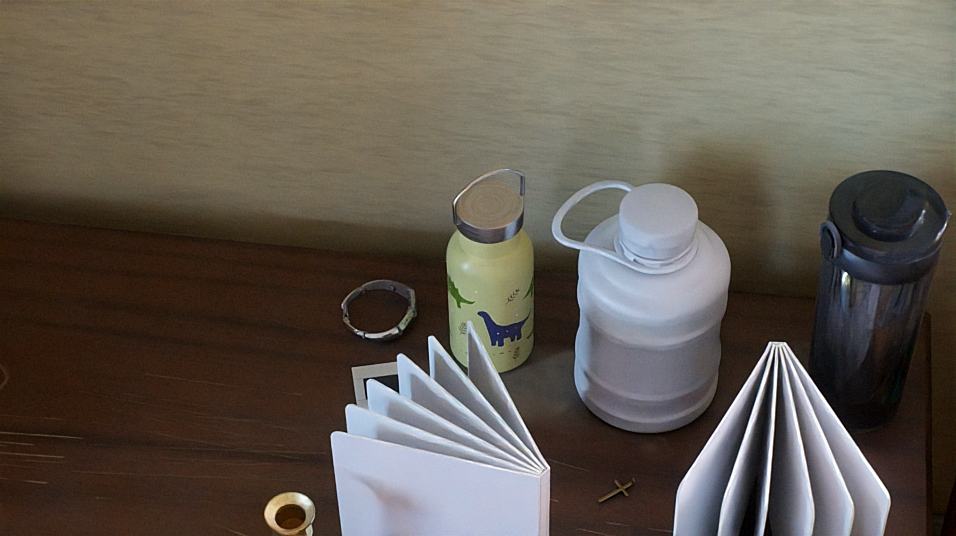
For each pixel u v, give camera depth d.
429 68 1.578
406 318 1.613
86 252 1.691
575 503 1.494
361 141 1.650
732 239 1.667
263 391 1.578
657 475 1.511
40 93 1.667
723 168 1.608
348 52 1.579
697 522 1.393
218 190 1.721
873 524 1.340
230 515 1.491
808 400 1.363
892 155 1.569
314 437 1.543
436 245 1.730
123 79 1.640
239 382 1.585
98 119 1.680
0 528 1.487
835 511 1.337
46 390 1.582
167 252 1.689
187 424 1.555
